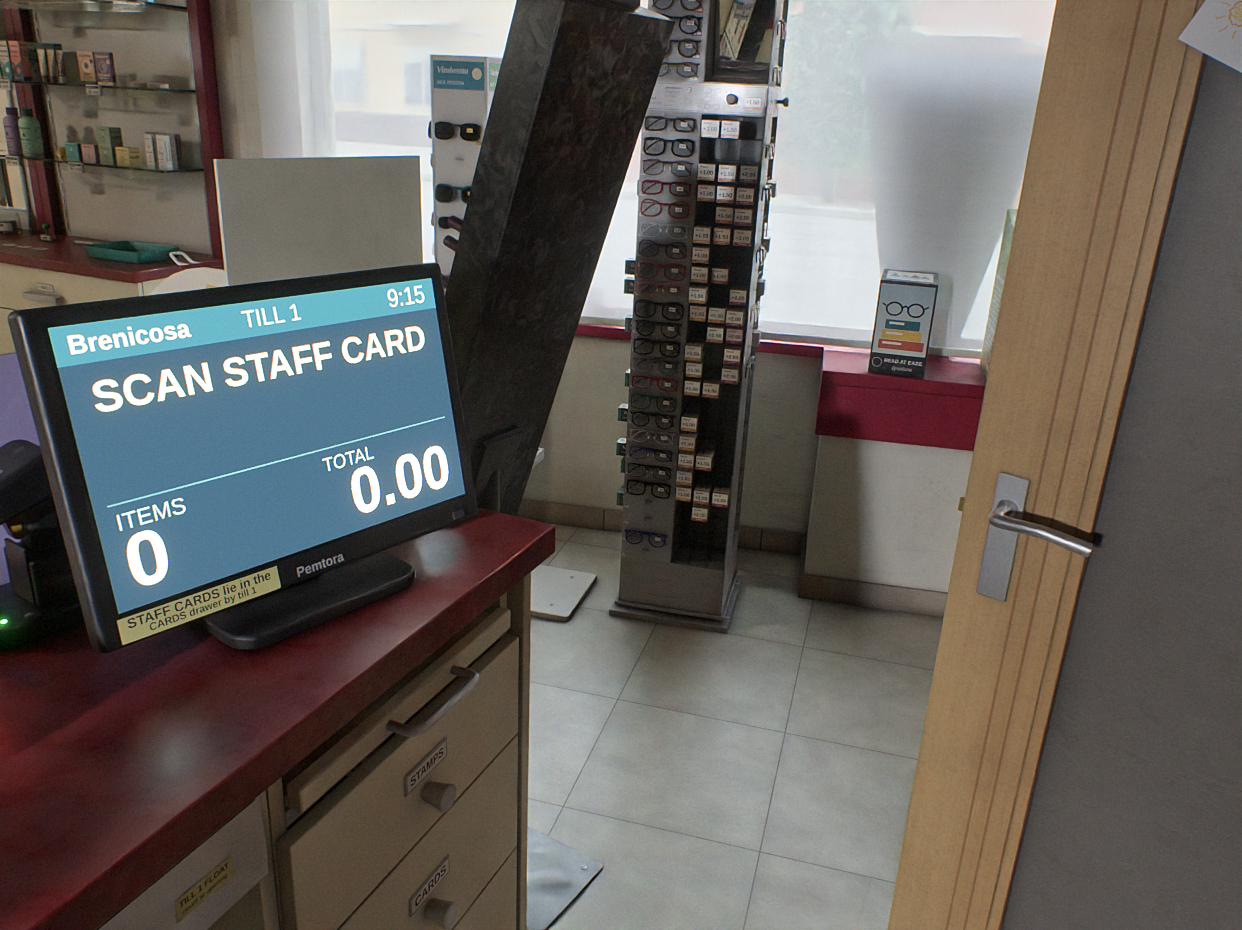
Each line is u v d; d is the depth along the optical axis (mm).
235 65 3365
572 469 3622
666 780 2338
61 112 3724
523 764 1351
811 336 3215
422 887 1146
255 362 943
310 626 981
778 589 3287
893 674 2825
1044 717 1311
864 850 2149
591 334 3401
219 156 3485
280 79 3289
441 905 1162
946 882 1481
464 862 1241
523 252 1425
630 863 2080
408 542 1188
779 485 3480
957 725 1404
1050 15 2781
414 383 1087
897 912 1555
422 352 1093
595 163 1458
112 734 818
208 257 3585
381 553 1117
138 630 874
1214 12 1003
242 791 793
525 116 1290
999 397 1250
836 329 3197
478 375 1500
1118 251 1119
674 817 2219
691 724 2553
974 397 2897
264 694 881
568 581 3224
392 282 1058
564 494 3663
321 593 1023
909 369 2930
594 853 2103
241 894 848
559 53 1255
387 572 1074
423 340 1093
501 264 1396
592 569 3363
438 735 1119
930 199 3007
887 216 3048
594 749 2437
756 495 3511
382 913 1077
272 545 968
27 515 947
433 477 1115
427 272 1093
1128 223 1106
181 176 3585
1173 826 1255
